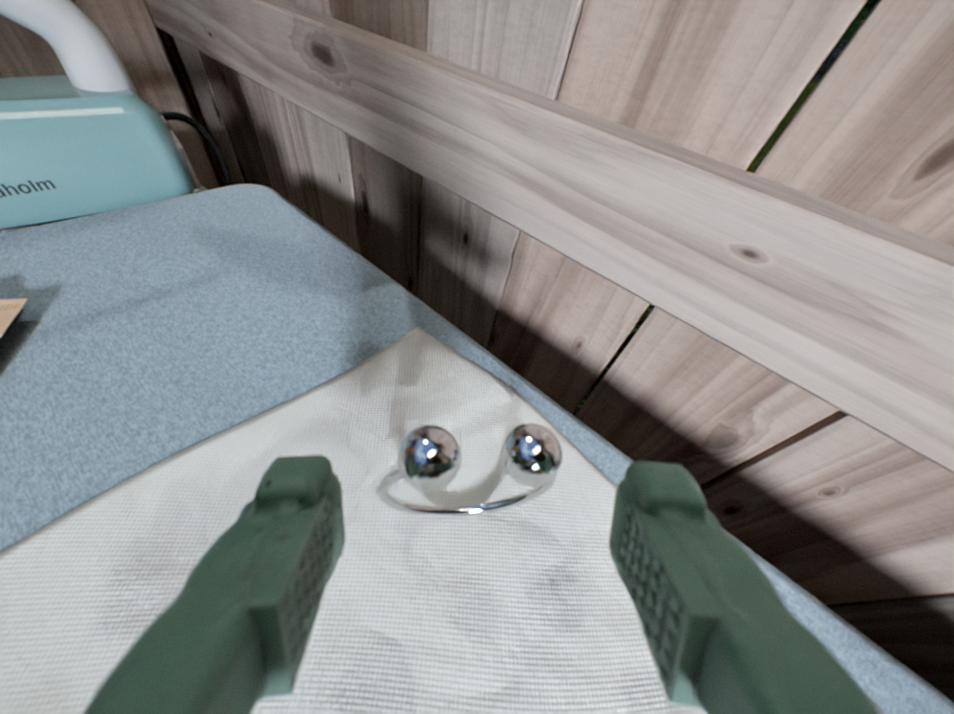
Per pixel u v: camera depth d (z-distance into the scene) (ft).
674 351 0.946
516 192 0.884
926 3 0.461
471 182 0.963
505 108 0.792
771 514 1.000
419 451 0.317
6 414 0.497
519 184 0.866
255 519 0.254
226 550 0.226
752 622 0.184
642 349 1.008
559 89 0.822
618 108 0.750
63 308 0.633
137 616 0.377
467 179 0.967
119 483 0.460
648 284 0.778
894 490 0.767
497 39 0.843
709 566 0.217
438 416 0.593
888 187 0.560
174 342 0.619
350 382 0.612
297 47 1.162
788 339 0.653
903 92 0.507
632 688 0.396
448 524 0.483
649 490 0.263
